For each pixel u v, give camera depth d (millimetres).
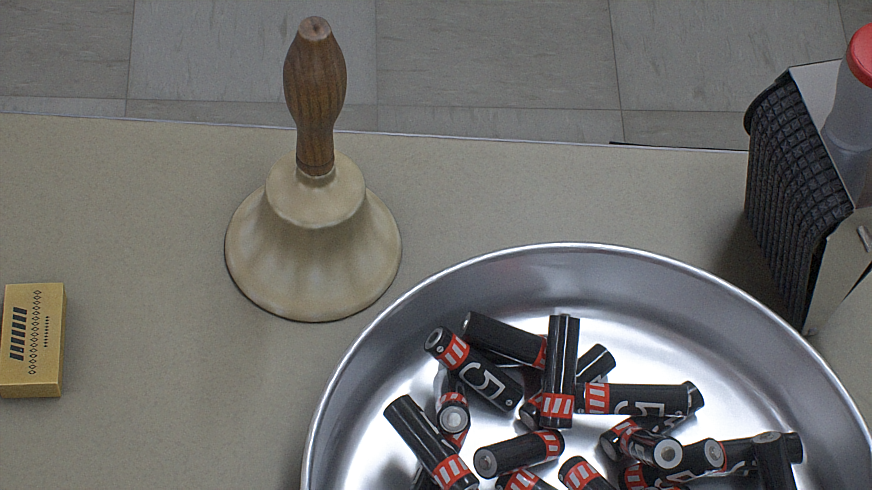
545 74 1997
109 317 715
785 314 744
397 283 736
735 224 769
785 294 733
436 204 762
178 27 1991
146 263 732
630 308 727
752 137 709
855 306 749
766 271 756
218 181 760
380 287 728
